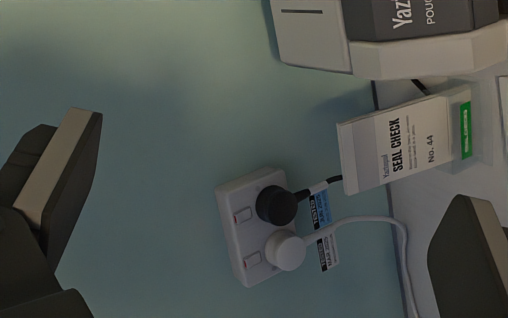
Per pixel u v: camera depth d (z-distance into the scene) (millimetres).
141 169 643
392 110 624
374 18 521
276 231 703
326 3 567
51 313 86
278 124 722
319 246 723
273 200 666
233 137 694
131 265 654
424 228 788
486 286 125
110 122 619
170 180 662
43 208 111
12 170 123
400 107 628
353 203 800
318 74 740
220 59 671
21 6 560
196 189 680
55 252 123
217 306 717
